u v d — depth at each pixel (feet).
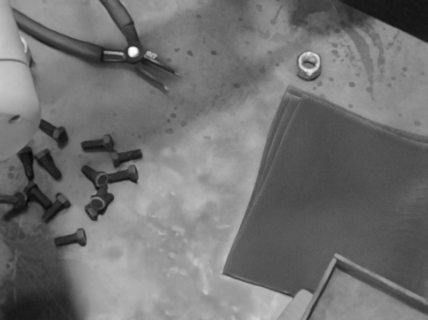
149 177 3.094
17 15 3.216
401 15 4.265
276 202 3.037
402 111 3.142
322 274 2.958
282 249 2.998
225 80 3.182
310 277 2.965
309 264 2.981
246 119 3.143
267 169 3.075
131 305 2.981
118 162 3.077
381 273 2.931
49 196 3.082
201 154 3.113
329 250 2.991
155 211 3.063
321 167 3.070
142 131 3.138
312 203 3.039
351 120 3.110
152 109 3.158
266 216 3.025
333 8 3.248
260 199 3.042
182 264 3.014
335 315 2.013
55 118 3.155
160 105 3.161
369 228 3.014
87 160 3.113
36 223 3.058
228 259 2.997
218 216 3.055
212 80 3.183
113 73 3.195
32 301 2.989
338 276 2.036
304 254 2.994
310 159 3.075
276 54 3.205
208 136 3.129
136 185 3.087
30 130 1.690
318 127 3.105
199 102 3.162
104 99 3.170
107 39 3.230
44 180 3.097
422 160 3.052
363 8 4.378
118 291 2.994
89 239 3.041
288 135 3.100
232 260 2.995
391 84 3.169
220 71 3.191
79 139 3.133
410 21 4.273
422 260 2.943
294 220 3.023
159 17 3.249
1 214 3.068
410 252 2.946
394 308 2.015
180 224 3.050
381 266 2.944
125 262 3.019
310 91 3.167
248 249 2.999
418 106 3.146
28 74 1.672
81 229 3.007
